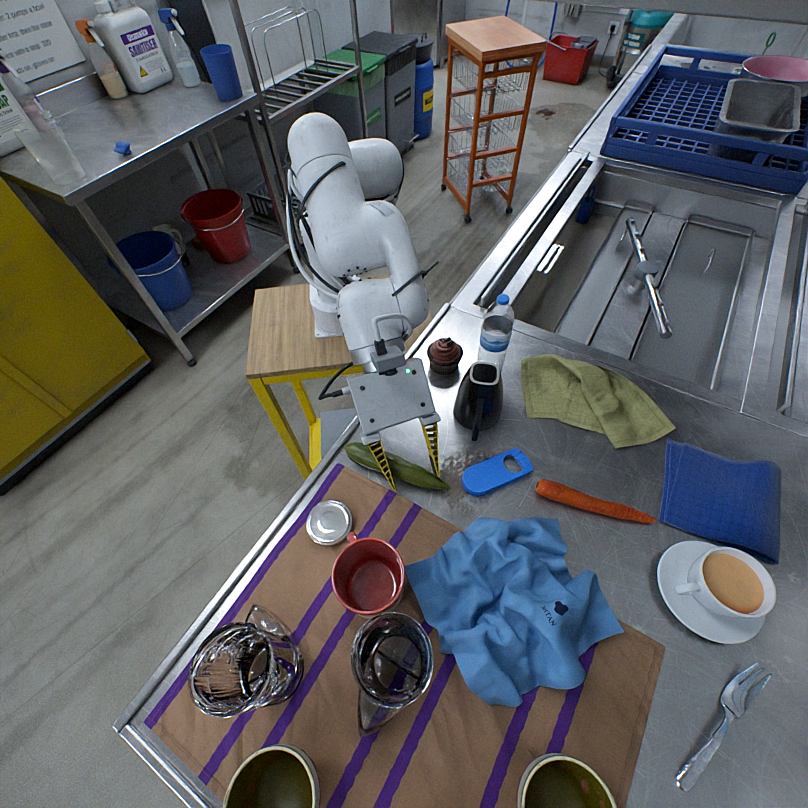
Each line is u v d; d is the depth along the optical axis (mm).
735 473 607
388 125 2827
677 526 577
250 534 1520
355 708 479
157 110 1620
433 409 578
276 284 2327
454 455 660
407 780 442
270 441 1743
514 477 619
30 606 1412
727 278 1014
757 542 544
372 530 596
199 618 534
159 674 501
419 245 2475
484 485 614
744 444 648
